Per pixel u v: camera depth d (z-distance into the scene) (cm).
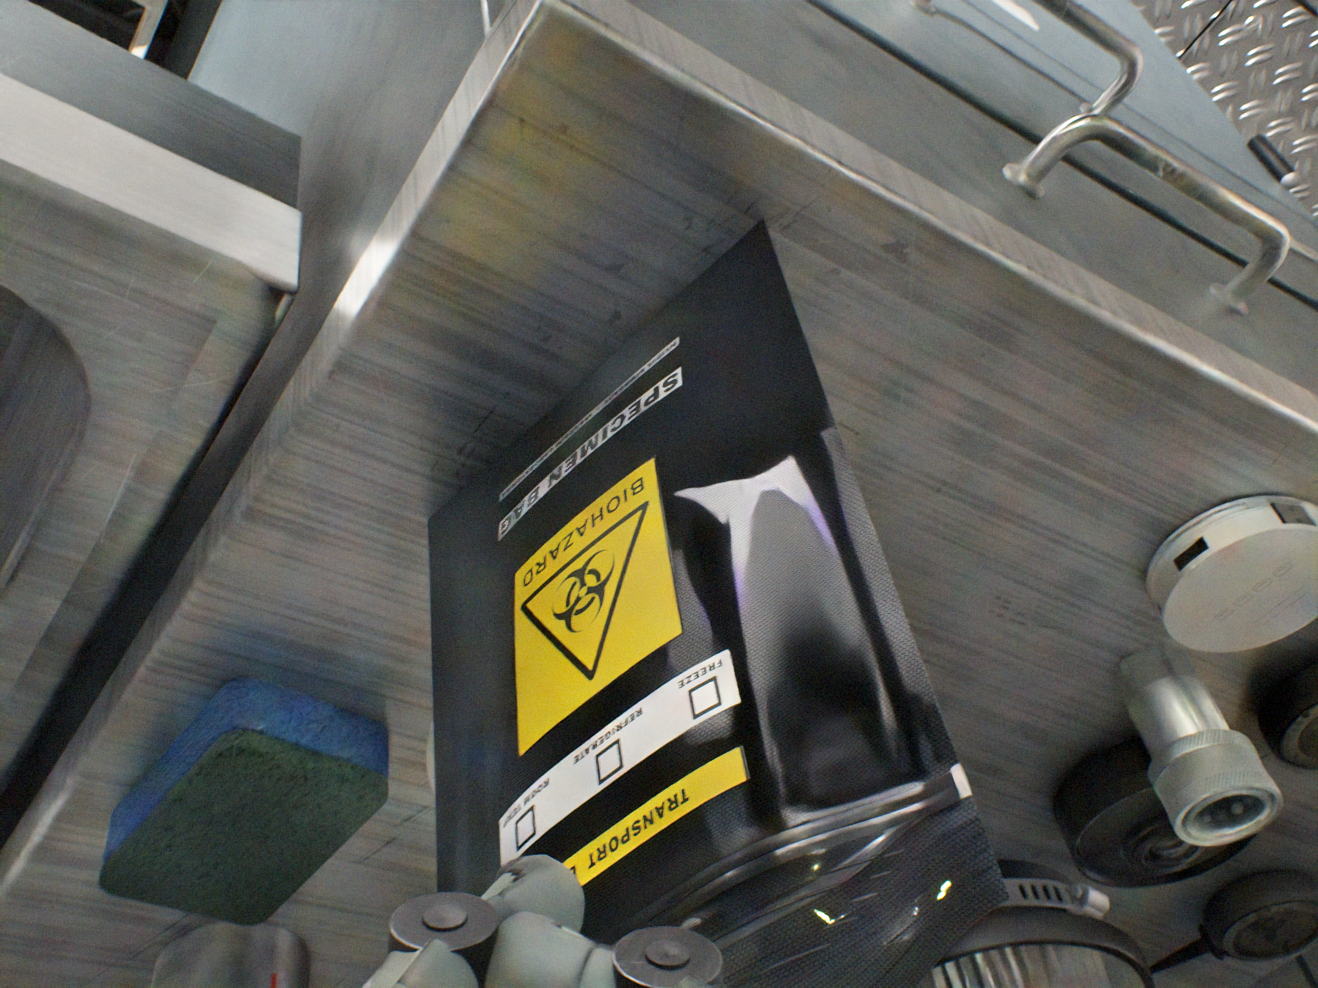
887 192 41.1
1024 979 61.5
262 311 46.1
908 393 46.2
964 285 43.6
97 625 54.6
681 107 38.2
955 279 43.4
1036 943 62.1
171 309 45.8
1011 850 66.0
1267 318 63.7
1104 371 46.8
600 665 33.9
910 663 29.1
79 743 54.1
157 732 52.1
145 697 50.8
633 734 31.8
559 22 36.2
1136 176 69.1
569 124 38.1
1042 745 60.7
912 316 44.1
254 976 59.0
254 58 77.5
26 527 51.4
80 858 56.4
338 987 65.6
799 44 51.4
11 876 56.6
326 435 44.0
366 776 51.1
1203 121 91.4
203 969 58.9
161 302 45.6
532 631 37.0
